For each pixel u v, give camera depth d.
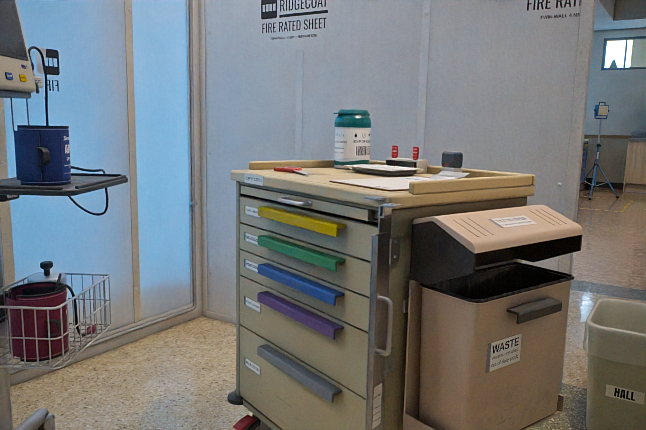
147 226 2.683
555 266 2.053
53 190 1.236
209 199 2.924
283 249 1.443
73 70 2.287
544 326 1.237
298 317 1.411
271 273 1.499
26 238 2.192
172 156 2.771
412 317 1.214
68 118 2.291
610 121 10.368
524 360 1.211
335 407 1.365
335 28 2.417
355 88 2.401
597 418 1.909
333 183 1.346
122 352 2.540
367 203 1.196
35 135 1.276
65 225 2.326
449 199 1.243
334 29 2.421
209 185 2.912
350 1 2.365
